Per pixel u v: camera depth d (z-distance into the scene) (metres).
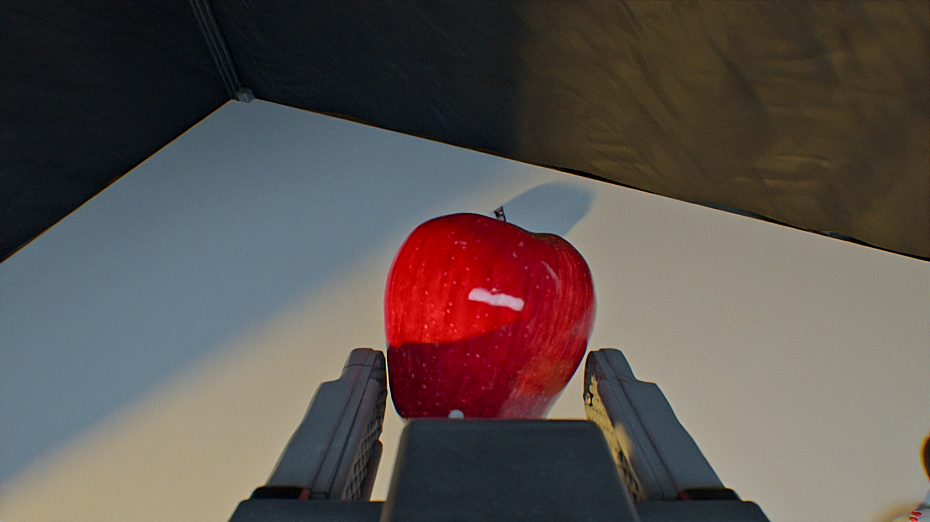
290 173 0.676
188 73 0.741
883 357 0.455
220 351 0.486
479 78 0.618
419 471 0.064
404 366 0.154
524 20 0.539
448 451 0.068
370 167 0.678
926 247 0.526
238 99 0.810
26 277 0.563
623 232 0.577
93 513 0.388
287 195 0.645
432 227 0.160
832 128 0.486
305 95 0.768
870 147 0.481
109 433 0.432
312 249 0.577
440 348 0.145
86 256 0.582
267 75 0.773
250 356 0.481
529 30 0.543
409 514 0.057
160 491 0.398
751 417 0.422
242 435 0.428
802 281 0.519
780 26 0.443
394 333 0.157
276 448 0.419
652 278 0.529
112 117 0.655
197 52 0.743
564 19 0.521
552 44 0.545
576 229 0.583
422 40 0.615
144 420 0.440
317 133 0.740
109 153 0.669
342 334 0.495
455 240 0.150
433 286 0.146
